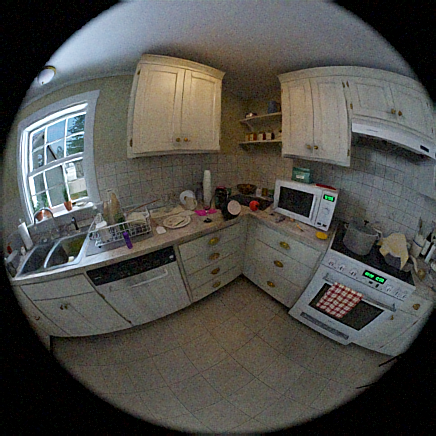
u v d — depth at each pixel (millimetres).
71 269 295
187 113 785
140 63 397
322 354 401
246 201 1356
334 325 492
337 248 570
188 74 643
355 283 428
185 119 795
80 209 617
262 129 1438
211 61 659
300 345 574
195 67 641
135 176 951
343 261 509
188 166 1258
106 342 366
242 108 1437
